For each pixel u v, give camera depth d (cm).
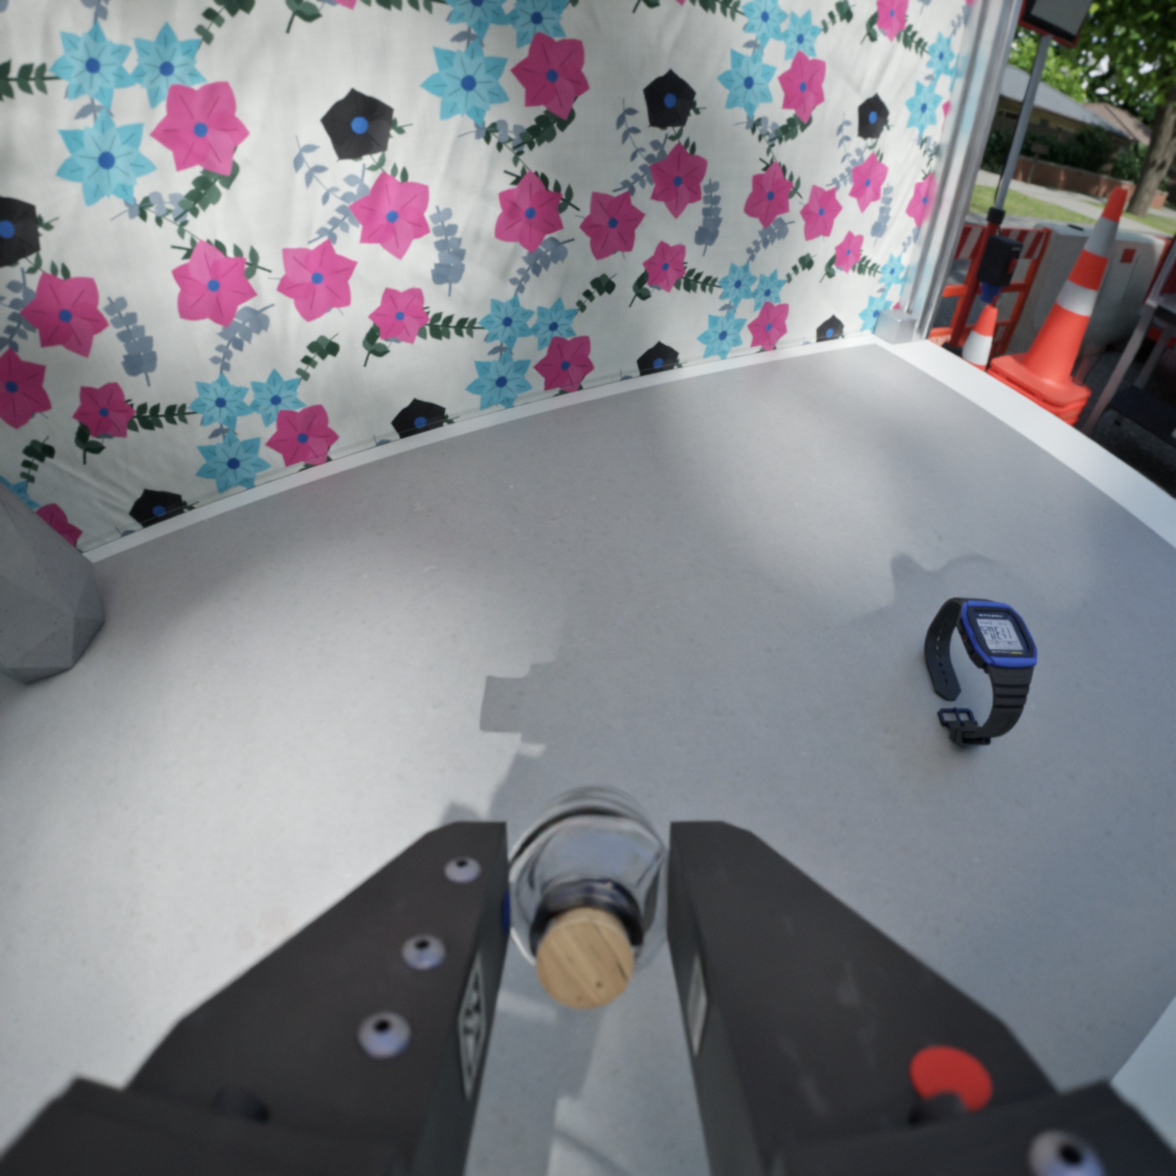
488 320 47.2
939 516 42.2
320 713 31.9
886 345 65.3
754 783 28.3
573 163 40.1
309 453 48.3
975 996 20.1
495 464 47.8
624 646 34.6
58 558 32.3
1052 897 22.5
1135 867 22.6
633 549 40.3
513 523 42.6
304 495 46.3
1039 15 78.7
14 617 29.1
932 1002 5.5
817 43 38.3
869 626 34.9
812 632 34.8
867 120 45.5
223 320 37.2
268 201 33.0
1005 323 242.2
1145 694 29.7
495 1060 20.1
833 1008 5.7
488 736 30.8
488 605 37.2
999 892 23.1
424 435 51.7
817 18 36.5
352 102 30.8
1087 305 175.7
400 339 45.0
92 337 33.0
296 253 36.5
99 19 20.6
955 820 25.9
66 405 35.0
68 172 25.4
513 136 36.8
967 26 39.8
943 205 53.4
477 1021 6.9
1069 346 188.7
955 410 54.1
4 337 29.5
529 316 48.5
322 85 29.2
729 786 28.3
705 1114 6.1
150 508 44.1
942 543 40.0
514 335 49.2
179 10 22.3
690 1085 19.1
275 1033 5.2
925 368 61.1
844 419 52.1
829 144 46.3
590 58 34.3
